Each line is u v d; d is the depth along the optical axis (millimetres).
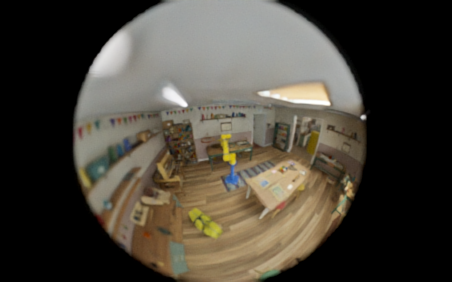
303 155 3088
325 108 1080
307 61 158
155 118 2249
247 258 397
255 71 457
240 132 3932
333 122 1205
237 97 1748
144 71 253
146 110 1562
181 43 168
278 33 91
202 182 2529
